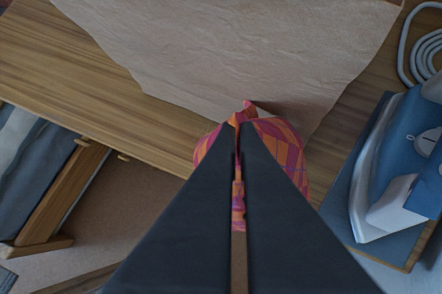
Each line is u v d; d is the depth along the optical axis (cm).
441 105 38.8
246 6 16.6
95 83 54.1
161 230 7.6
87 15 27.5
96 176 141.7
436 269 42.0
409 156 38.2
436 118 38.6
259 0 15.6
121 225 136.1
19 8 59.1
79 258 135.8
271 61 21.6
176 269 6.5
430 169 31.3
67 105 54.1
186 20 21.2
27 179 97.9
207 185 9.3
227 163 10.5
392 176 38.0
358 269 6.3
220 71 26.9
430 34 47.6
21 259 139.1
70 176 110.6
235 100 33.9
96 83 54.1
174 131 50.7
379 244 43.4
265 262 6.6
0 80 56.7
